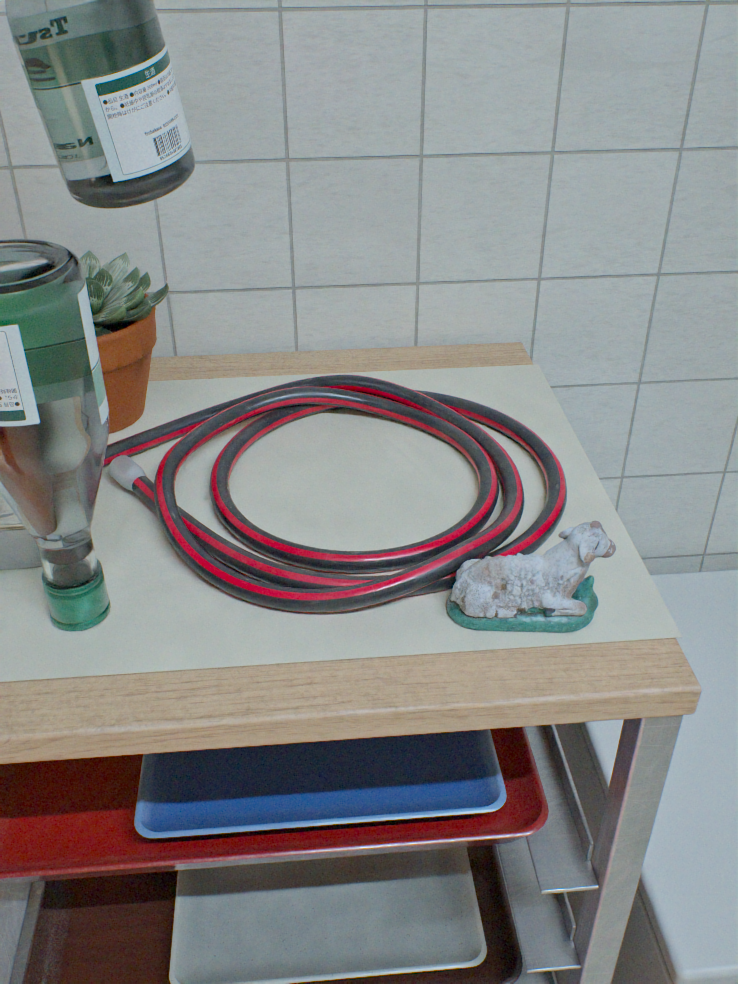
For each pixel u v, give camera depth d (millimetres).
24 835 591
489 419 665
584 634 495
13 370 392
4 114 664
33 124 670
